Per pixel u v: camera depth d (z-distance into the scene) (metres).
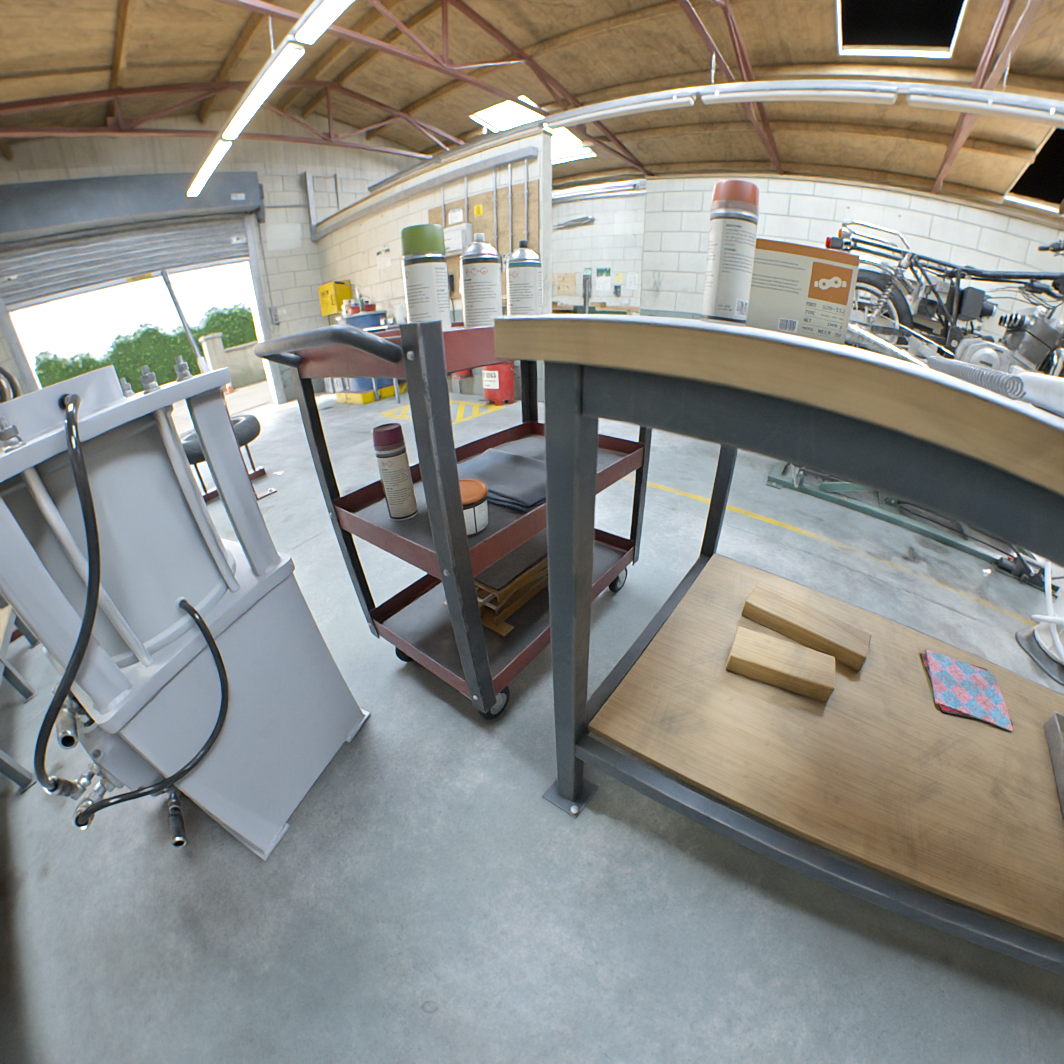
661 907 0.662
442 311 0.507
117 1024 0.331
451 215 2.990
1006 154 1.882
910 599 1.418
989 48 1.039
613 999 0.533
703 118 3.226
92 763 0.462
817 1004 0.489
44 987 0.319
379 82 2.664
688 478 2.253
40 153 1.242
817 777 0.606
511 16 1.904
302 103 2.748
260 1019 0.427
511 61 2.282
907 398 0.191
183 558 0.502
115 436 0.350
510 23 1.989
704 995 0.530
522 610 1.102
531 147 2.259
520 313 0.644
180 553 0.495
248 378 7.910
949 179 2.724
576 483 0.397
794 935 0.595
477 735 0.966
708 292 0.468
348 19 1.654
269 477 2.391
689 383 0.289
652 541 1.690
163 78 1.402
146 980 0.409
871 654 0.829
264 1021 0.426
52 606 0.299
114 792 0.691
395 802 0.814
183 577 0.505
